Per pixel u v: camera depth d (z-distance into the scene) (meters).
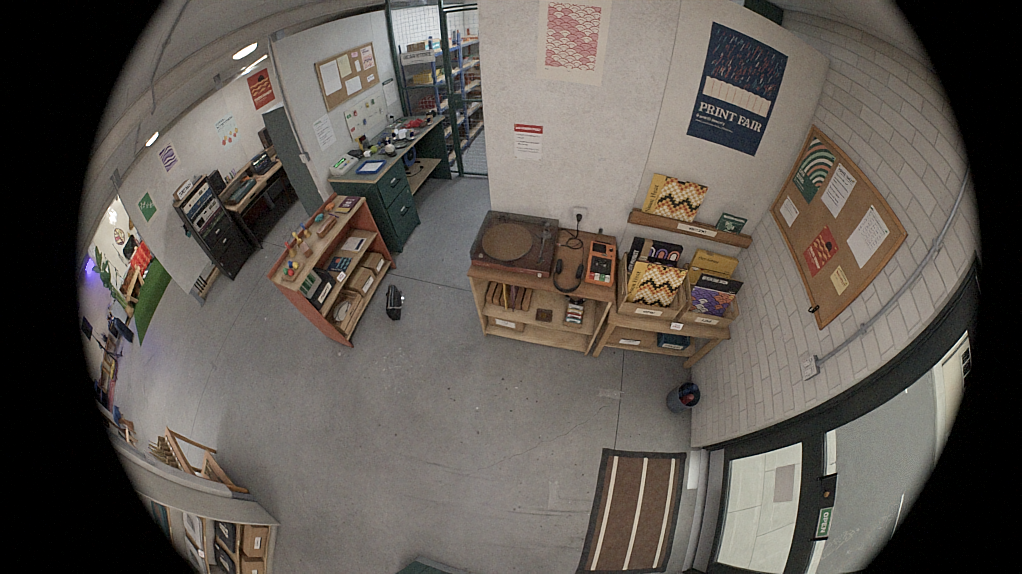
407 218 2.671
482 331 2.205
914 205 0.232
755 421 1.017
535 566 1.083
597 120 1.224
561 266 1.513
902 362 0.280
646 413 1.772
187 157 1.459
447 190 3.390
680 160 1.261
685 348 1.895
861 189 0.522
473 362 2.036
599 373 1.988
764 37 0.631
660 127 1.163
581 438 1.682
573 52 0.991
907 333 0.251
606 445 1.642
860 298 0.534
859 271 0.548
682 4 0.684
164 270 2.421
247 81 2.002
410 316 2.268
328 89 1.739
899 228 0.321
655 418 1.742
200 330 1.864
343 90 1.917
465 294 2.424
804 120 0.817
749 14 0.583
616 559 1.079
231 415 1.389
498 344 2.137
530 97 1.203
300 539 0.888
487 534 1.236
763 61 0.720
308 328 2.117
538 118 1.283
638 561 1.044
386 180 2.195
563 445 1.654
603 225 1.718
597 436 1.687
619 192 1.510
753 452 1.058
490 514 1.333
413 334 2.163
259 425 1.434
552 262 1.616
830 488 0.389
